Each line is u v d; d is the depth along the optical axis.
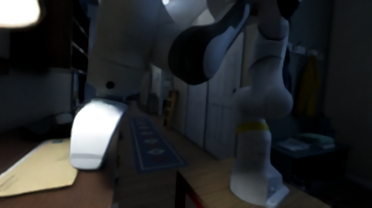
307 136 1.652
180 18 2.962
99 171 0.280
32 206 0.192
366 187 1.677
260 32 0.494
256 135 0.488
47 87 0.733
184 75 0.235
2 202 0.195
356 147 1.770
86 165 0.195
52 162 0.292
